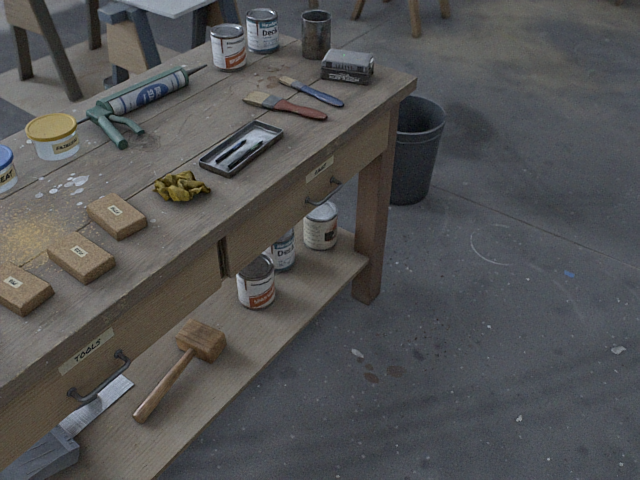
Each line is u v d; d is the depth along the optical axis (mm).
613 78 3445
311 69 1650
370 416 1787
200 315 1781
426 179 2492
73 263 1033
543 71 3496
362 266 1952
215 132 1403
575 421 1781
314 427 1758
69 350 961
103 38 3756
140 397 1568
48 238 1119
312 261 1959
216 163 1302
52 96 3198
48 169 1287
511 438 1737
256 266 1757
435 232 2414
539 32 3919
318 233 1946
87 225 1149
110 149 1345
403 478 1644
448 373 1906
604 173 2735
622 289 2189
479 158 2812
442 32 3894
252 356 1672
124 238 1122
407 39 3803
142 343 1130
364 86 1579
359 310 2099
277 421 1771
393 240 2375
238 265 1295
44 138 1265
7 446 950
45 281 1004
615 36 3894
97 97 1523
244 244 1282
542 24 4020
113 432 1491
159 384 1563
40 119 1324
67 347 955
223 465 1666
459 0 4326
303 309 1804
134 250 1098
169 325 1177
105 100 1406
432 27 3952
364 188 1820
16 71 3412
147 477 1406
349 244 2022
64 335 949
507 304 2128
